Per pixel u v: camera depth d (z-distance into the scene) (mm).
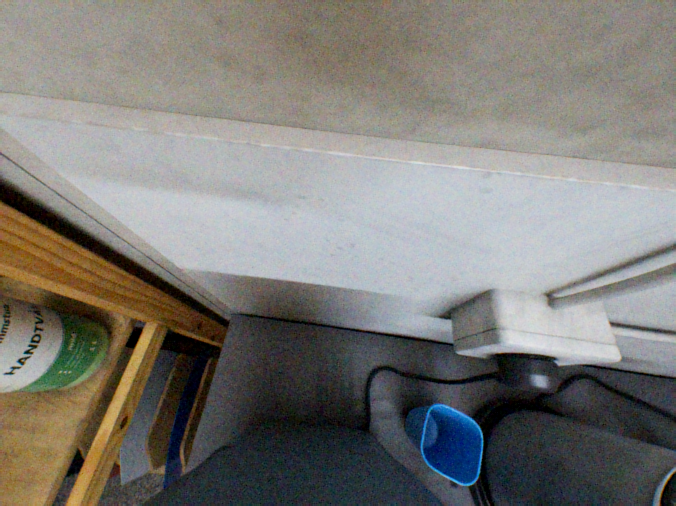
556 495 254
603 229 131
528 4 73
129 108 119
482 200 124
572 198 115
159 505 125
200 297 449
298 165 119
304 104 108
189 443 807
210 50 94
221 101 112
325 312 367
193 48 95
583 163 110
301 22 83
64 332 290
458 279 207
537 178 108
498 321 201
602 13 73
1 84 120
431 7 76
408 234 158
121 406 337
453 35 81
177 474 880
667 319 220
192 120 116
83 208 215
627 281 153
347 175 120
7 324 238
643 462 219
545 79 89
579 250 149
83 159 136
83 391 329
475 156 111
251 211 159
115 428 331
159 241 219
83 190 163
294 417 389
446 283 217
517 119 102
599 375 425
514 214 129
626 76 85
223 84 105
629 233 131
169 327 416
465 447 320
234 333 439
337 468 193
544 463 277
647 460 219
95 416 842
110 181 151
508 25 78
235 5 82
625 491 212
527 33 79
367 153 110
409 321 347
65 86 116
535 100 95
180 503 127
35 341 259
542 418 330
